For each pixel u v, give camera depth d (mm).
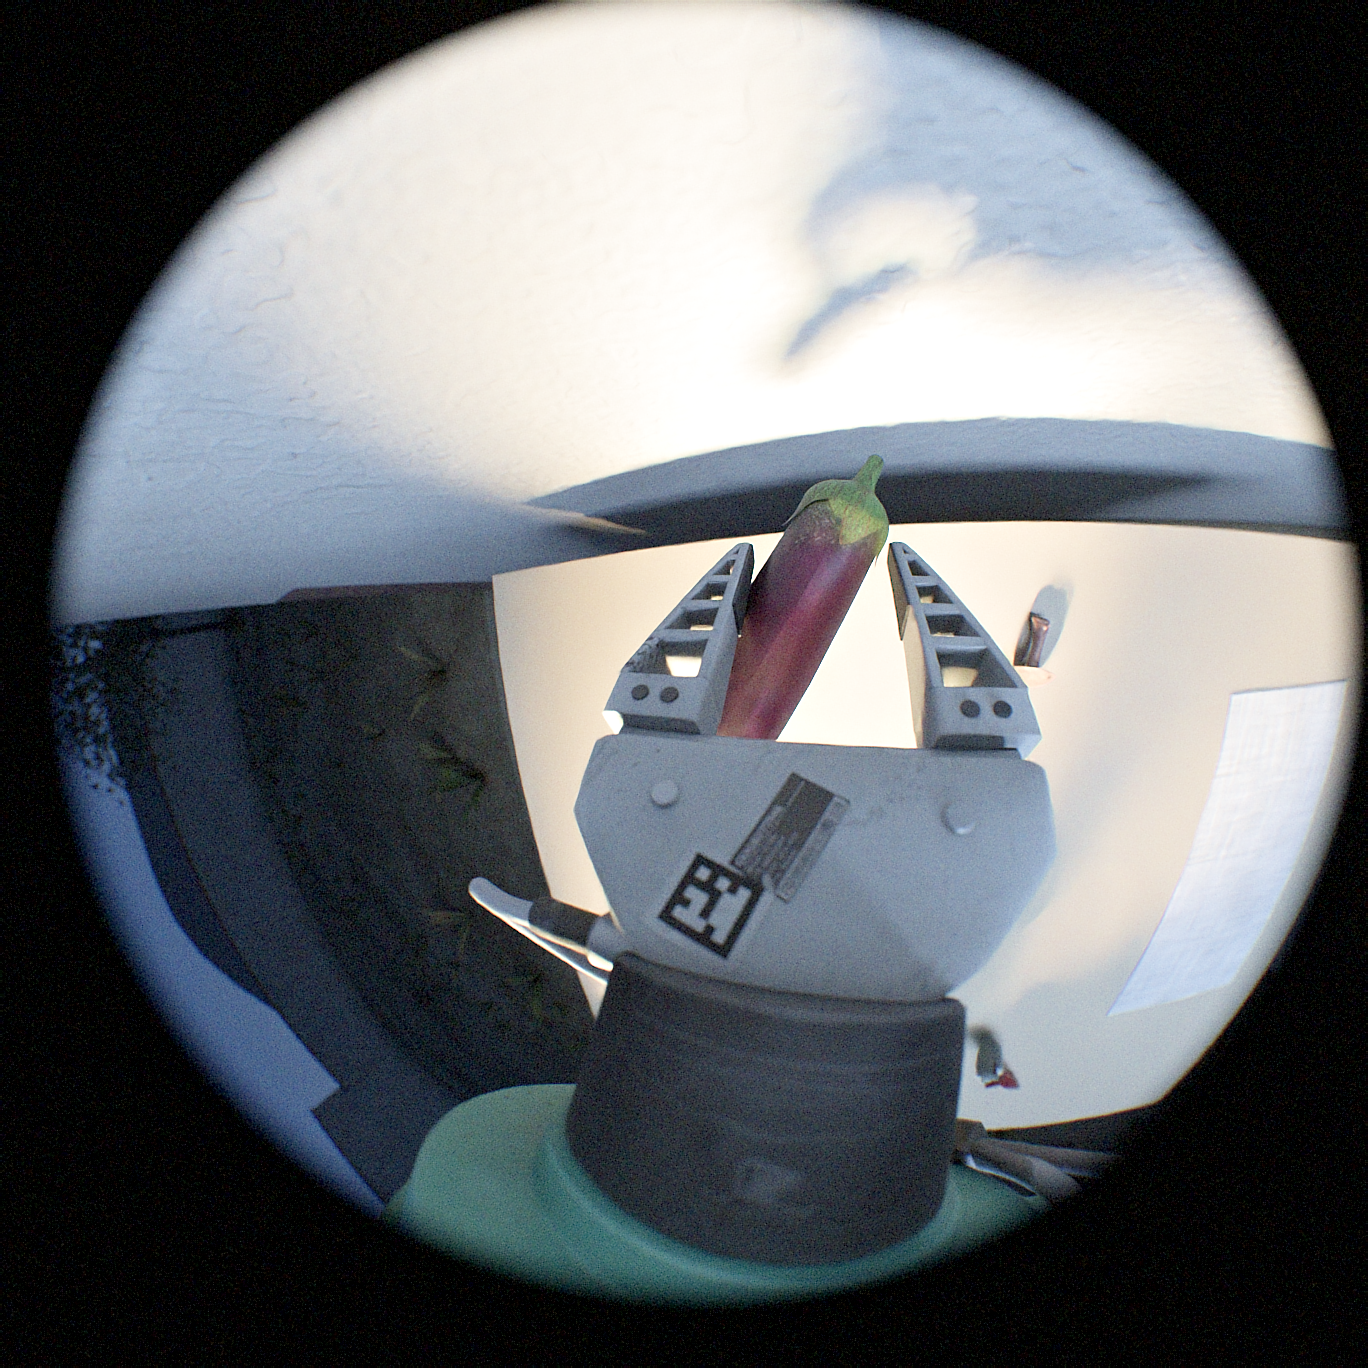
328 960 5679
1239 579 171
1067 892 265
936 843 52
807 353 217
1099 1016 245
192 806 3832
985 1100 308
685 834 63
